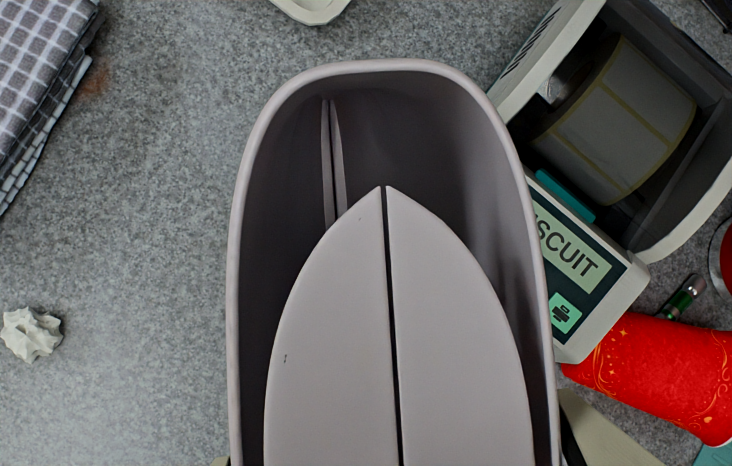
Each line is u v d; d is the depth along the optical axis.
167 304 0.487
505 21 0.549
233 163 0.503
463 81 0.136
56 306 0.474
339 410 0.139
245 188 0.135
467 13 0.544
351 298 0.137
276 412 0.138
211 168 0.500
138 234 0.488
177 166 0.496
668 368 0.482
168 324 0.486
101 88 0.491
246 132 0.507
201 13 0.508
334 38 0.524
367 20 0.529
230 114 0.506
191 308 0.490
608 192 0.471
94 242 0.482
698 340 0.491
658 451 0.541
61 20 0.431
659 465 0.131
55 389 0.469
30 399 0.466
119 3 0.498
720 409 0.480
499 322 0.140
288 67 0.516
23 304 0.470
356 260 0.137
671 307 0.541
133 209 0.488
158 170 0.494
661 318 0.539
